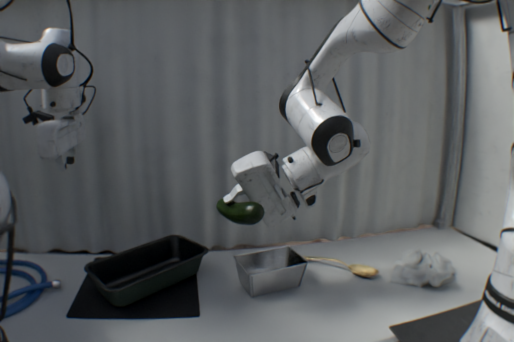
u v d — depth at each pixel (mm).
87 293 734
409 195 1042
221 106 931
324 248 966
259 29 900
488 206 880
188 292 755
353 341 558
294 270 740
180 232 978
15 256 898
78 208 949
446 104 1010
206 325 637
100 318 645
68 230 944
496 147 848
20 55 564
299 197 1001
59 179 916
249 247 2601
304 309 677
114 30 862
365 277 784
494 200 859
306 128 591
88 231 944
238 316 665
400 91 978
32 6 832
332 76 635
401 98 982
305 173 637
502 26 364
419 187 1034
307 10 903
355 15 501
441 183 1068
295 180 641
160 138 924
